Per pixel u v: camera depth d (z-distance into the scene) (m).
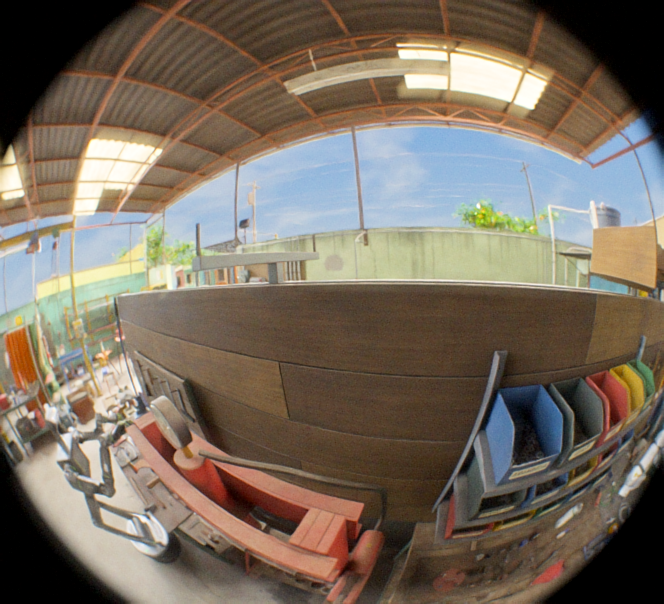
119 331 1.165
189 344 0.738
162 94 1.013
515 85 0.781
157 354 0.917
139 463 0.698
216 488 0.306
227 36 0.526
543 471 0.170
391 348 0.464
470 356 0.404
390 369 0.473
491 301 0.369
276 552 0.161
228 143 3.032
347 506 0.277
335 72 0.896
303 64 1.104
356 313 0.475
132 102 0.747
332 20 0.582
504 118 1.649
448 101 1.796
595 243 0.303
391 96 2.063
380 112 2.536
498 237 2.226
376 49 0.859
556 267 1.899
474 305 0.384
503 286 0.353
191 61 0.690
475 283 0.390
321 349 0.523
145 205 4.489
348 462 0.581
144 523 0.406
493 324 0.375
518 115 1.397
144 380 1.011
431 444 0.473
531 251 2.052
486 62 0.672
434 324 0.422
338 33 0.811
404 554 0.613
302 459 0.651
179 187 4.277
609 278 0.251
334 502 0.288
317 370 0.540
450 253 2.527
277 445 0.677
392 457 0.522
